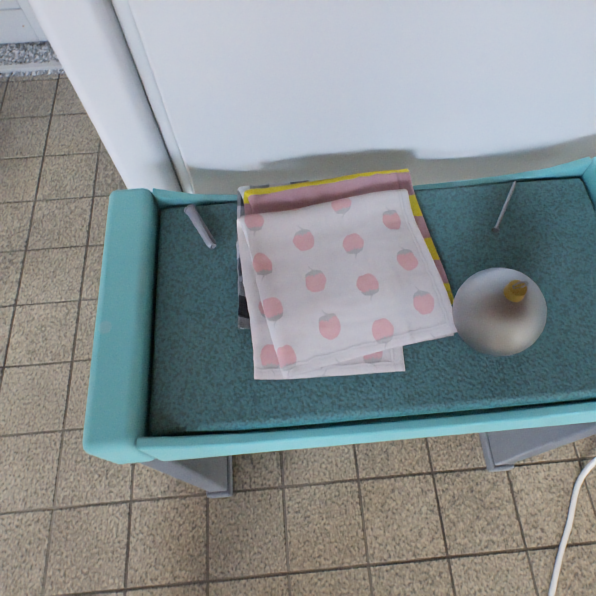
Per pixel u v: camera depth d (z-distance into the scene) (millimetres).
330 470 692
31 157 941
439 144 427
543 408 332
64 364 761
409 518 665
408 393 330
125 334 332
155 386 333
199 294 362
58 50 321
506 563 641
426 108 389
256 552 648
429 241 377
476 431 355
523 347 308
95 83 344
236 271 371
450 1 310
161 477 689
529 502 673
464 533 656
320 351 337
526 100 390
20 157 941
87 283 821
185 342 346
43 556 647
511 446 610
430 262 364
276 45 327
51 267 835
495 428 350
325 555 646
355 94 370
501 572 637
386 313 344
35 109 993
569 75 371
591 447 704
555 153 451
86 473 691
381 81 361
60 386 746
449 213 393
